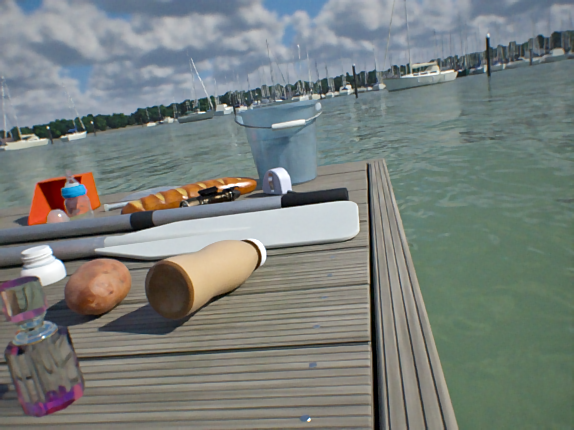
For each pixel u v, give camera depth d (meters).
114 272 0.536
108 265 0.541
